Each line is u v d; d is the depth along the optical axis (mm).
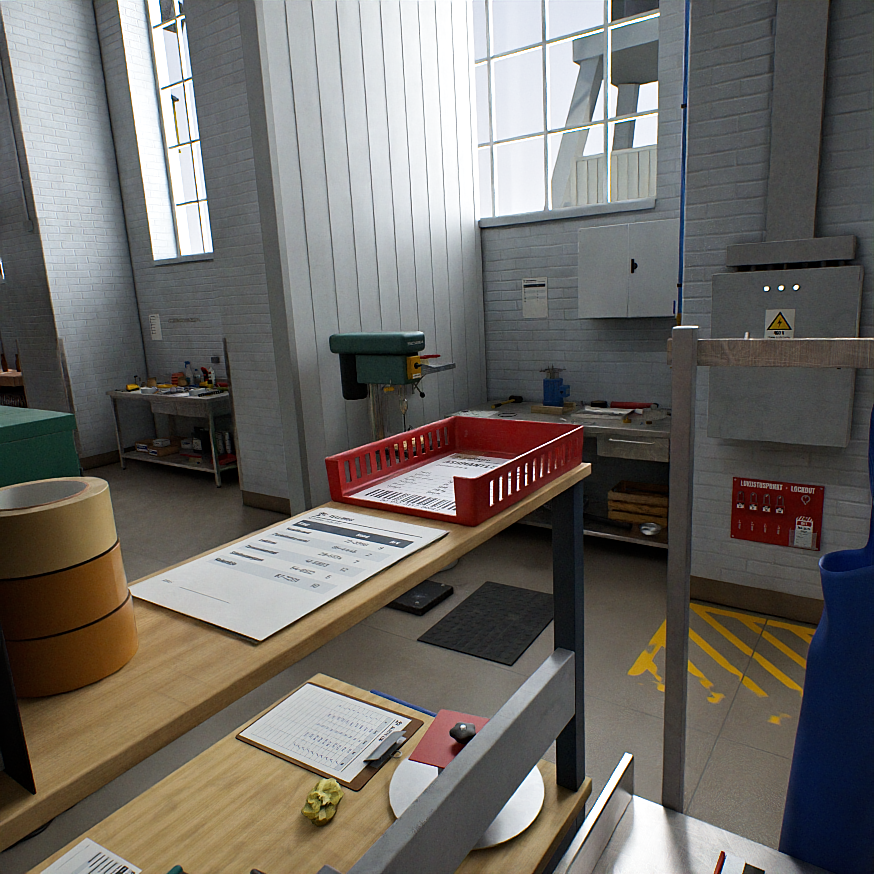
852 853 1012
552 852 1102
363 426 4248
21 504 563
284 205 3577
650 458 4097
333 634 617
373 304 4232
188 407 6632
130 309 7957
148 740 468
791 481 3378
